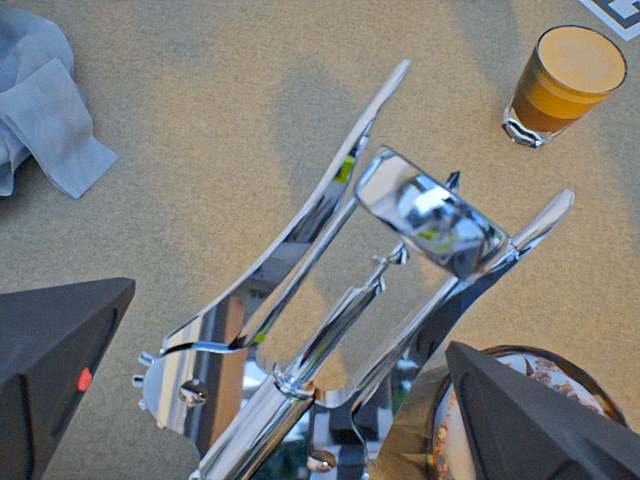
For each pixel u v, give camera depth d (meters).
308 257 0.099
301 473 0.117
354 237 0.340
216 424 0.111
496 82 0.413
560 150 0.385
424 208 0.081
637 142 0.393
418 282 0.328
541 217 0.099
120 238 0.329
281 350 0.303
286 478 0.117
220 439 0.113
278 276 0.101
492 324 0.319
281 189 0.354
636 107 0.410
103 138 0.364
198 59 0.404
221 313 0.104
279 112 0.385
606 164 0.382
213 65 0.402
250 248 0.332
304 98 0.392
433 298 0.103
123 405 0.283
